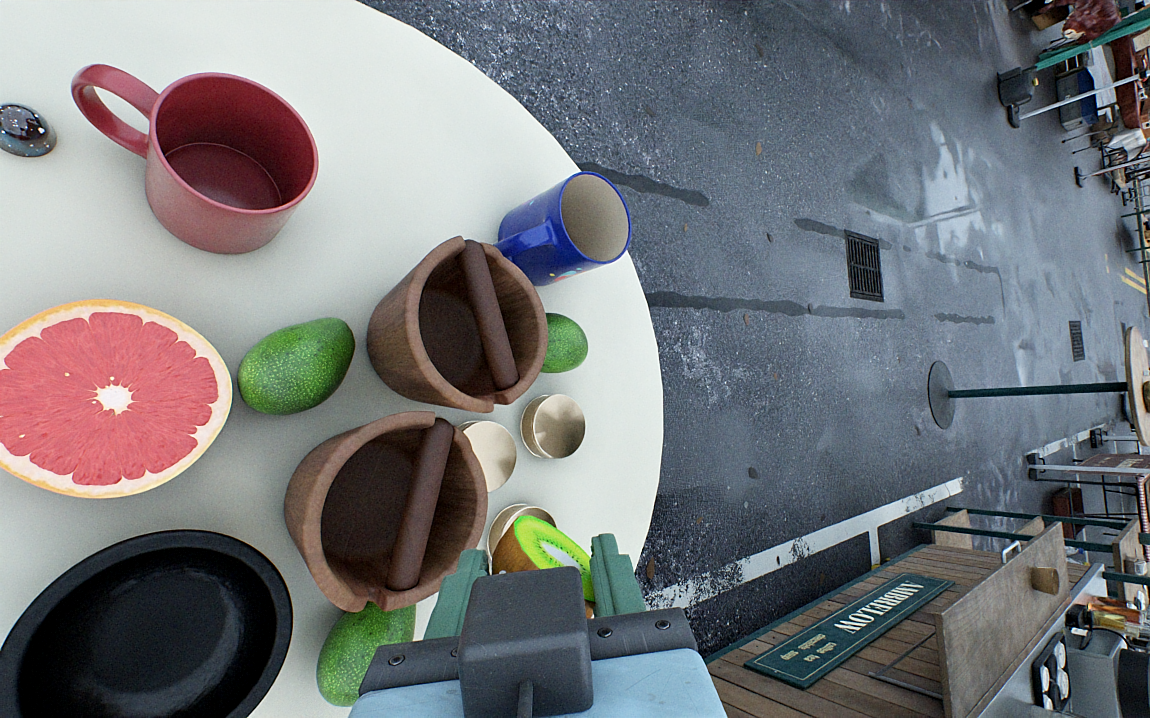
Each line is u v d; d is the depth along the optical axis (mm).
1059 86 7496
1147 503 4612
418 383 377
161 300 366
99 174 352
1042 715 1704
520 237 459
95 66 297
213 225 336
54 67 343
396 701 146
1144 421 3076
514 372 428
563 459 561
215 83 320
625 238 510
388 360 400
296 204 336
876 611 2181
